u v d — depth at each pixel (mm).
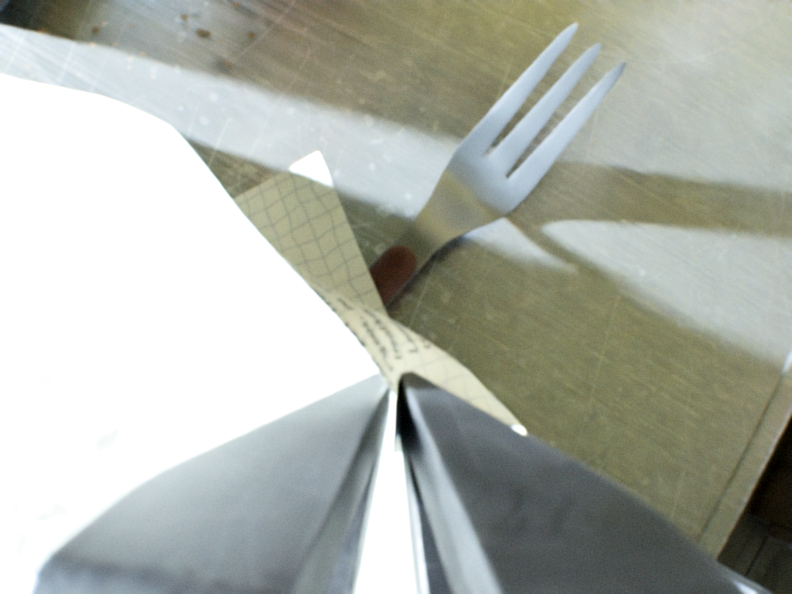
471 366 173
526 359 173
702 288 174
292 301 140
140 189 157
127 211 162
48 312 168
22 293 170
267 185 170
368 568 145
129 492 54
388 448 147
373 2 189
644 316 173
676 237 176
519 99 170
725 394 170
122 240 165
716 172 179
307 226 164
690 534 165
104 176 165
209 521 51
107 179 165
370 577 144
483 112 183
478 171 178
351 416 83
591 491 60
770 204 177
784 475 961
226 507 54
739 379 170
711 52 184
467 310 175
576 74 163
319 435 74
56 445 155
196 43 189
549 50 164
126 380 162
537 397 171
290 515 53
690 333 172
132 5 192
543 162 172
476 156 178
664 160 180
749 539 991
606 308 174
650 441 169
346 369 144
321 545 52
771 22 185
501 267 176
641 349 172
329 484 61
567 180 179
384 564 145
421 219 167
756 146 180
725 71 183
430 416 84
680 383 171
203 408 157
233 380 155
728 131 180
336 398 90
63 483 151
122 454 155
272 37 188
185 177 138
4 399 158
